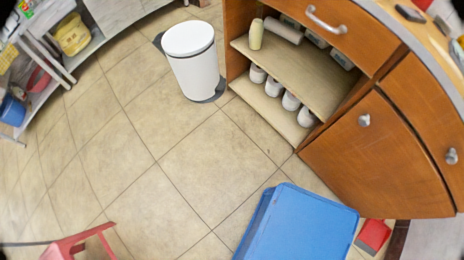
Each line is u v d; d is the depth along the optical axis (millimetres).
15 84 829
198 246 822
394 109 318
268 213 589
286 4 361
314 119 863
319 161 776
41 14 508
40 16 511
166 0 1263
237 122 1049
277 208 594
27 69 908
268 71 698
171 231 845
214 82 995
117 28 1142
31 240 699
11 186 835
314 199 602
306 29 739
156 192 913
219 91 1106
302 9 339
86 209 855
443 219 428
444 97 176
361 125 406
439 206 273
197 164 968
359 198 666
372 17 223
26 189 851
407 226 686
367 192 591
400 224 756
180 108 1082
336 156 641
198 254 807
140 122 1052
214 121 1052
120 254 779
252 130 1033
